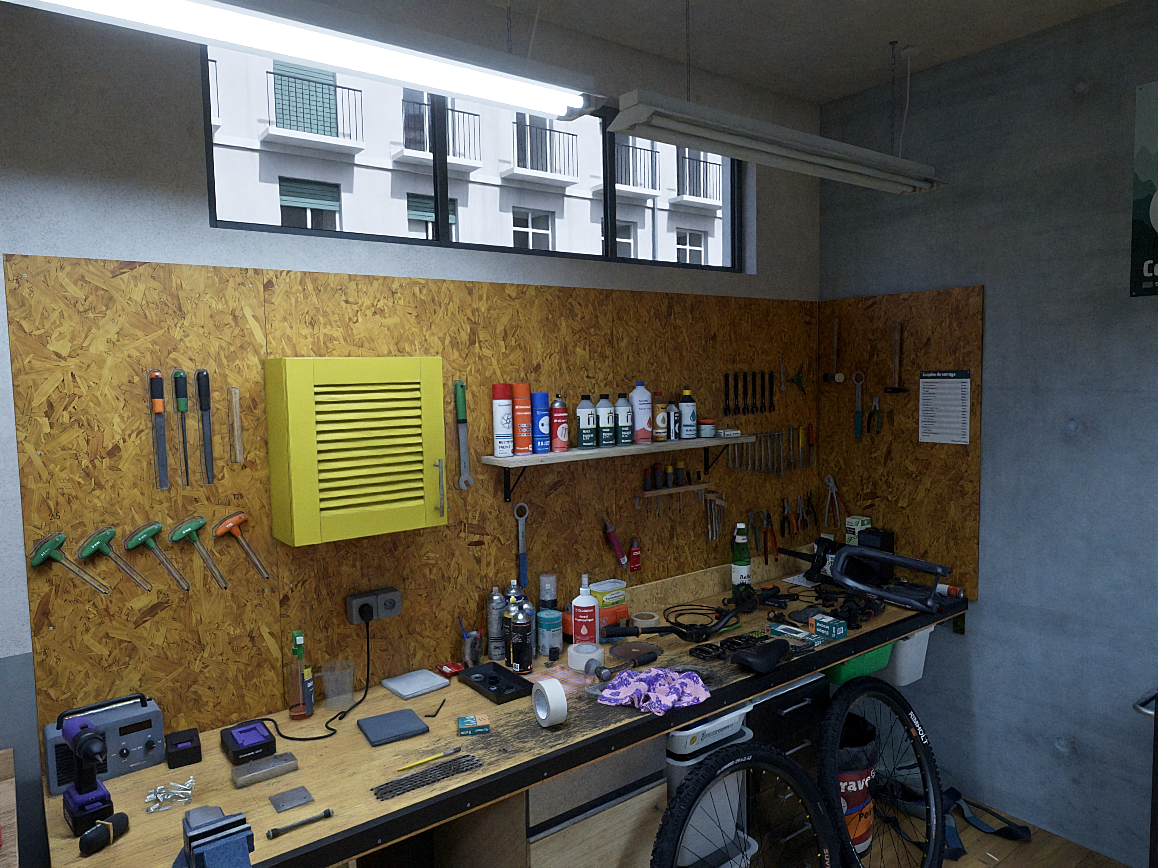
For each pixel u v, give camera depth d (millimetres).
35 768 1880
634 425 2877
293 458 2016
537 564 2739
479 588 2601
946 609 3050
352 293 2293
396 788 1785
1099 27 2664
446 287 2475
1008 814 3077
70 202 1869
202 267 2047
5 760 1827
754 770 2421
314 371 2038
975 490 3088
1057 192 2800
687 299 3118
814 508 3685
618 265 2898
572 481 2814
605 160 2954
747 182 3371
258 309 2137
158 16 1476
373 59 1669
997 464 3028
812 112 3539
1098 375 2731
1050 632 2910
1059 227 2801
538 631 2620
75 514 1903
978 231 3031
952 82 3076
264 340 2150
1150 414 2614
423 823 1713
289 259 2182
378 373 2144
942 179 3132
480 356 2561
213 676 2112
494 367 2595
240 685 2155
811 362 3618
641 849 2144
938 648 3268
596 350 2852
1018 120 2890
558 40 2690
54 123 1842
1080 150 2733
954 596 3142
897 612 2990
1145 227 2591
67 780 1808
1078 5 2621
